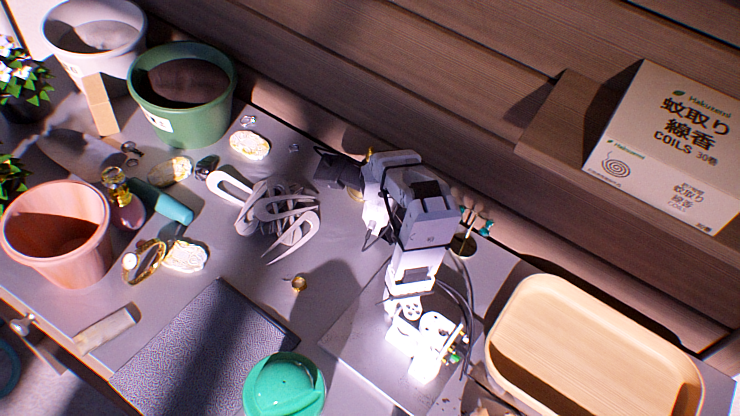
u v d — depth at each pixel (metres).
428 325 0.710
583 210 0.772
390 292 0.711
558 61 0.646
